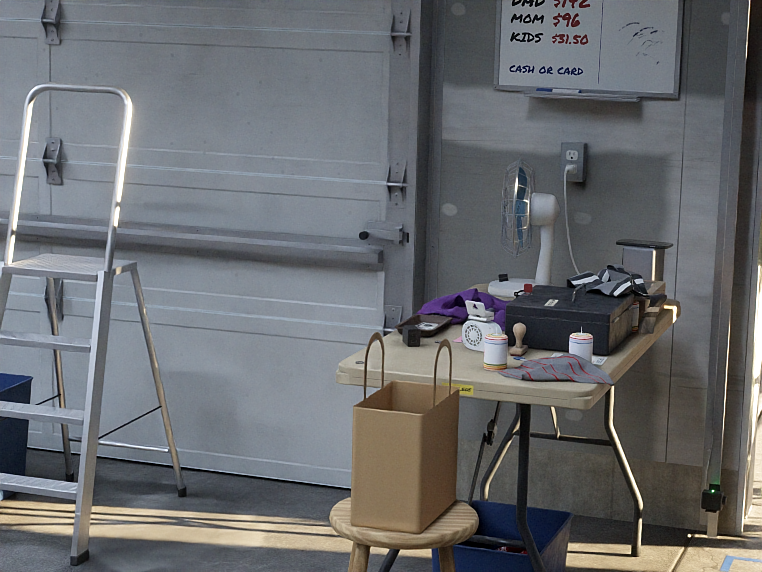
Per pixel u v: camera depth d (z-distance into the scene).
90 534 5.080
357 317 5.449
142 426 5.774
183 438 5.729
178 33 5.499
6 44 5.716
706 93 5.042
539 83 5.192
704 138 5.065
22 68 5.710
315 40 5.349
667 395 5.224
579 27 5.125
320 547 5.016
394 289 5.392
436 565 4.484
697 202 5.101
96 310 4.901
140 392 5.756
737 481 5.192
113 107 5.621
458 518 3.768
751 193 5.045
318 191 5.426
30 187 5.772
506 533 4.811
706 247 5.113
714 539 5.176
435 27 5.279
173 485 5.579
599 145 5.172
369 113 5.331
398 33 5.226
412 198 5.272
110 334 5.759
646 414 5.255
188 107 5.532
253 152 5.482
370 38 5.288
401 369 4.008
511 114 5.247
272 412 5.605
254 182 5.494
